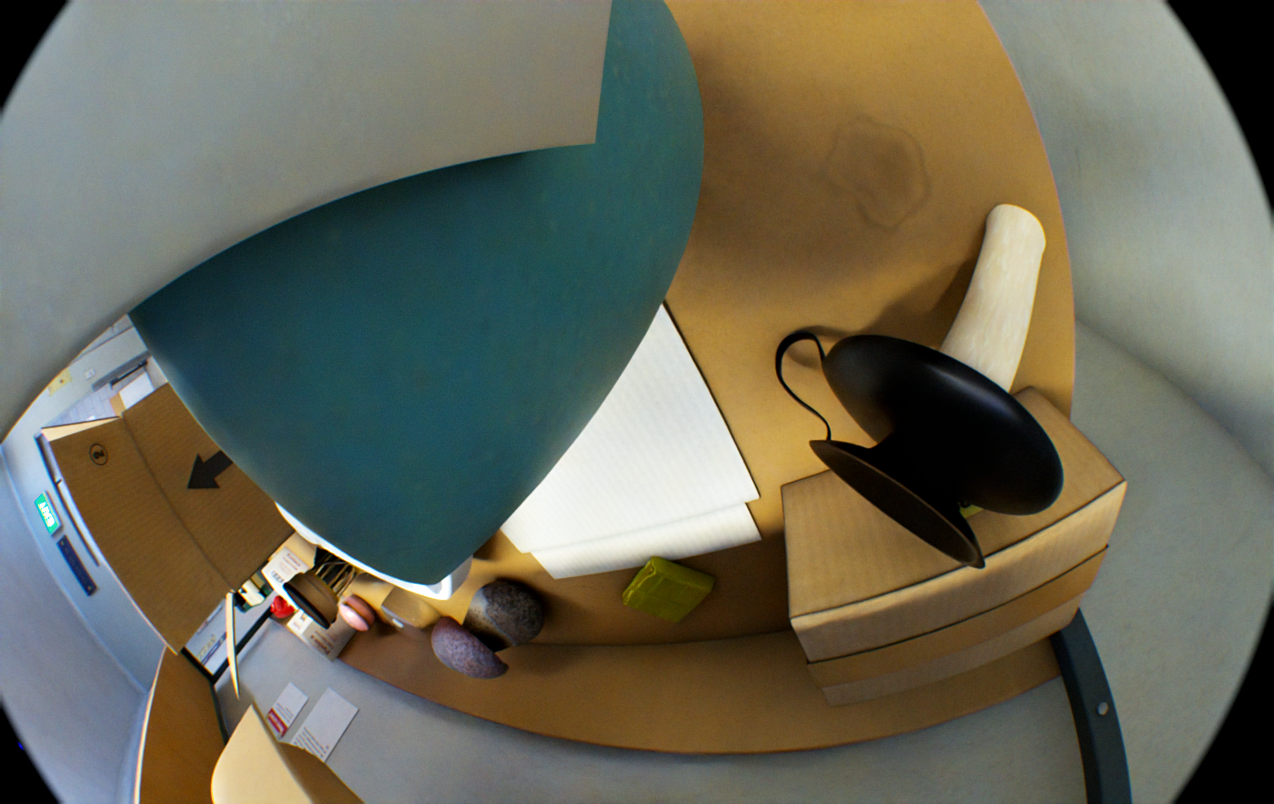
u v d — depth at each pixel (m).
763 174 0.183
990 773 0.117
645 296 0.058
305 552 0.708
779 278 0.209
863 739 0.213
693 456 0.281
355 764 0.398
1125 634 0.094
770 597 0.341
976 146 0.129
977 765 0.132
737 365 0.242
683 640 0.415
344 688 0.610
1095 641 0.122
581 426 0.066
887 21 0.110
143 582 0.164
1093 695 0.075
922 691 0.215
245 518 0.342
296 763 0.180
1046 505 0.089
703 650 0.393
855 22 0.118
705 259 0.216
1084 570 0.106
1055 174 0.315
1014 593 0.130
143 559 0.178
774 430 0.257
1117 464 0.210
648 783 0.287
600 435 0.294
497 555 0.419
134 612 1.234
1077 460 0.116
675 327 0.240
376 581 0.607
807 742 0.239
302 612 0.698
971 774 0.129
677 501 0.305
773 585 0.331
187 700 0.406
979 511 0.150
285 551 0.760
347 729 0.485
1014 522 0.128
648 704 0.358
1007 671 0.170
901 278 0.186
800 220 0.190
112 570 0.129
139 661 1.054
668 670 0.389
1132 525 0.152
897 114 0.140
